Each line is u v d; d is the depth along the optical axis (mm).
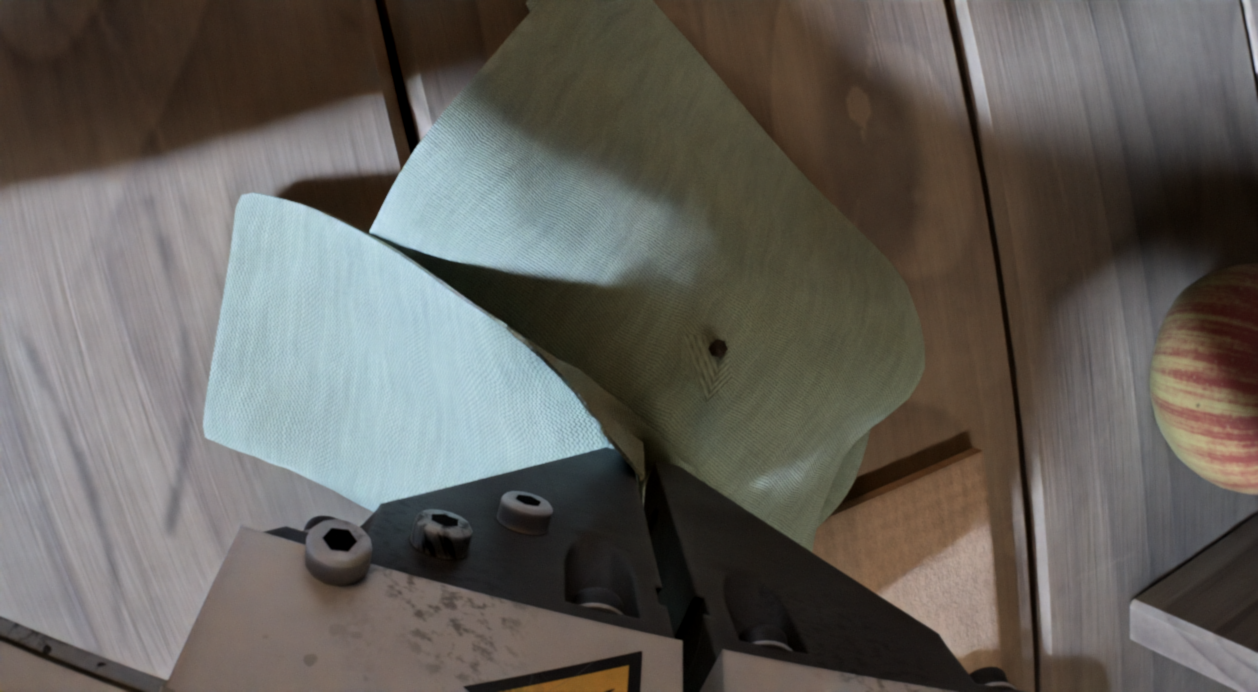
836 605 113
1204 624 249
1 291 162
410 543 96
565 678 81
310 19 176
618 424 151
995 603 250
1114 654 280
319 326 176
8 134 158
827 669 91
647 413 155
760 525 136
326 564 81
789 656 96
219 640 73
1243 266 242
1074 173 245
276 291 176
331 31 178
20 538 169
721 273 160
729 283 160
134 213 170
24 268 163
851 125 219
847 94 218
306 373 177
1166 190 260
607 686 82
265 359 177
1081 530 265
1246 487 234
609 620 93
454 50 187
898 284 187
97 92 163
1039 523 259
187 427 179
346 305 173
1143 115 253
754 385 160
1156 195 258
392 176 186
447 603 85
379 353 172
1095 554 269
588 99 166
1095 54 243
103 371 171
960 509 240
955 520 240
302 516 189
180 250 174
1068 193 245
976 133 236
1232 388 224
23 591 170
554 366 139
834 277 175
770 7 208
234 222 174
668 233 159
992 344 242
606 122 166
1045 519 258
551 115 160
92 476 173
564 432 154
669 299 156
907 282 230
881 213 225
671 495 138
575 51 170
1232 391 224
